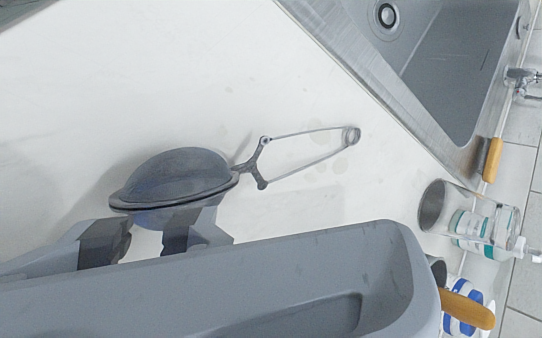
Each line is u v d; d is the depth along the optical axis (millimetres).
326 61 271
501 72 691
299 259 105
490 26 769
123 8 158
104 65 153
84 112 148
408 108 381
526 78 675
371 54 318
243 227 216
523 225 566
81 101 147
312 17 252
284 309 87
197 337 76
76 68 145
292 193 248
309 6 250
